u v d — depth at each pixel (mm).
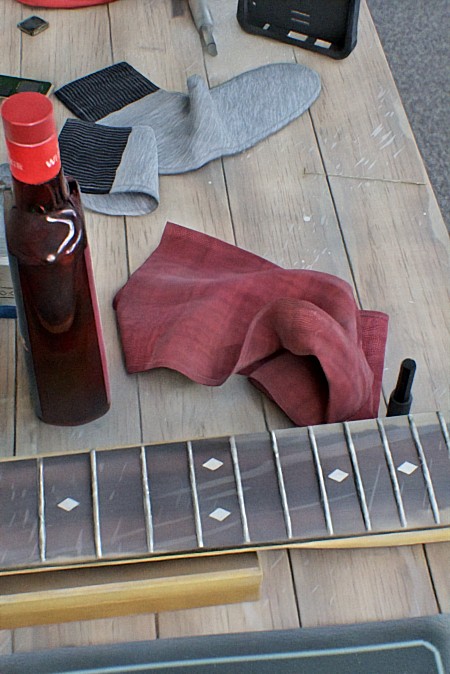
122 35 729
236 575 440
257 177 637
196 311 534
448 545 479
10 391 533
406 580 468
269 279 549
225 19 742
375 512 443
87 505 443
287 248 599
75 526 437
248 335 521
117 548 432
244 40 726
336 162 646
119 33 730
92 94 682
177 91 689
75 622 454
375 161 647
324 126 668
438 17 2304
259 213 617
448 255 596
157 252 591
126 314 553
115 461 456
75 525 437
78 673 436
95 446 512
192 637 446
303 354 512
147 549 432
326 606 460
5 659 439
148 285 564
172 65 707
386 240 603
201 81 651
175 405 528
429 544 479
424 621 452
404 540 452
